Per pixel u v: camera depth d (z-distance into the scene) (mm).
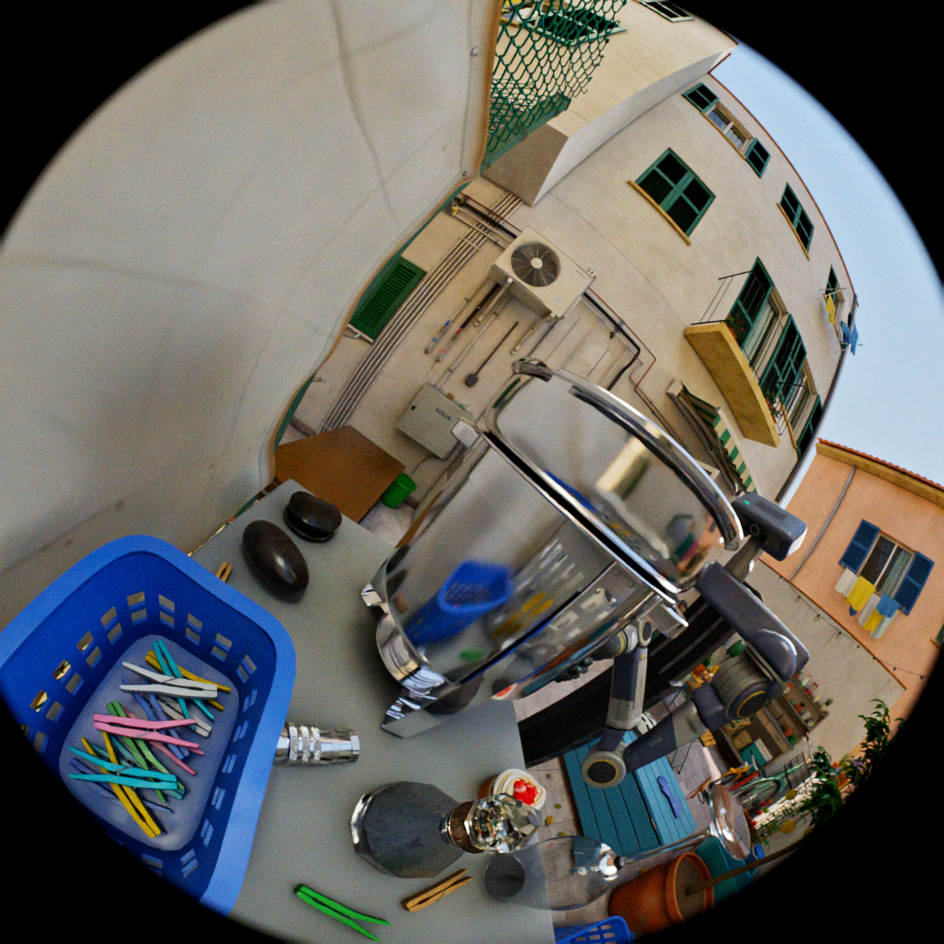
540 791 172
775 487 3044
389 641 300
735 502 453
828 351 2269
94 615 71
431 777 183
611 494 137
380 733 206
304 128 97
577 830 615
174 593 132
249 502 550
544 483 164
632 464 133
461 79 121
